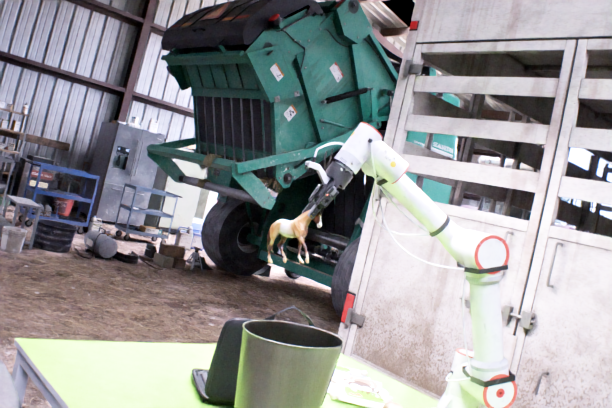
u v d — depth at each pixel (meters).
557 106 2.643
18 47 10.218
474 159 18.512
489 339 1.791
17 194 9.791
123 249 8.277
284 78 6.032
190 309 5.761
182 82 7.256
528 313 2.514
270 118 6.205
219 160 5.936
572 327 2.400
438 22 3.254
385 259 3.205
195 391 1.683
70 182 10.220
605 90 2.501
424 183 7.209
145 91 11.855
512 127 2.803
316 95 6.412
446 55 3.572
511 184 2.746
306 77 6.295
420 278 3.012
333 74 6.625
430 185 7.287
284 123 6.273
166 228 11.362
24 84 10.361
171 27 7.007
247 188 5.889
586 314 2.369
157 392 1.604
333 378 2.053
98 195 10.406
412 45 3.362
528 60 4.015
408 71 3.333
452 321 2.824
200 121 7.341
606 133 2.462
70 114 10.954
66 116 10.913
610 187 2.405
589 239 2.417
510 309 2.584
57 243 6.874
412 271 3.058
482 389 1.778
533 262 2.578
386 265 3.191
